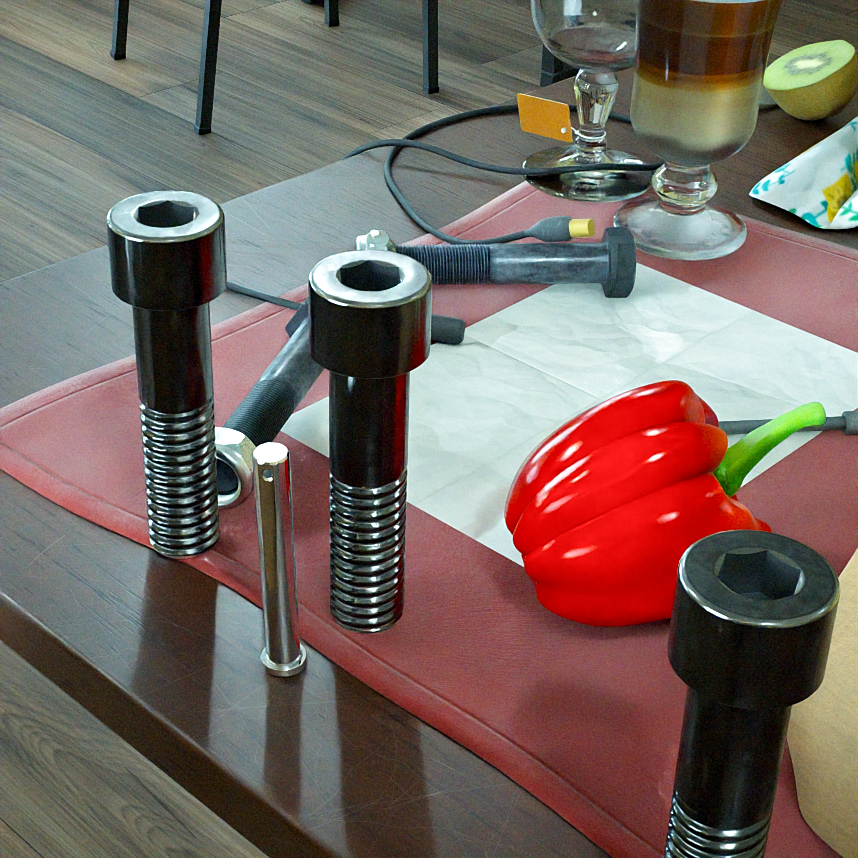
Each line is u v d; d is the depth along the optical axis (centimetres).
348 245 89.2
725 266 88.4
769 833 54.7
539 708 59.3
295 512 68.8
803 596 42.5
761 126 104.6
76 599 63.8
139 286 59.0
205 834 156.8
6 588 64.2
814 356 80.7
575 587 60.2
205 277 59.4
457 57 328.1
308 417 74.8
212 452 64.5
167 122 296.9
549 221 83.7
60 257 252.7
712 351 80.8
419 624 63.0
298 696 59.6
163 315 60.2
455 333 80.1
